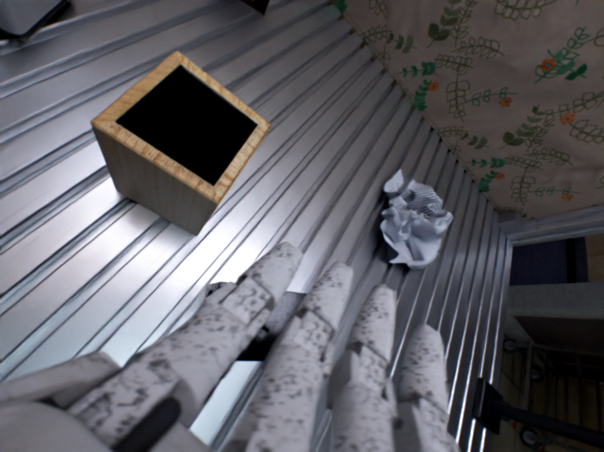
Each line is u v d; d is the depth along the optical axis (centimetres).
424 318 37.2
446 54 42.4
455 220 47.8
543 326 174.7
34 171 19.7
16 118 19.1
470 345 40.7
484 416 36.3
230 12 32.6
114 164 16.5
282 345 6.0
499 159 50.0
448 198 48.5
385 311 8.8
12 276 17.0
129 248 21.4
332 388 6.7
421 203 38.5
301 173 31.9
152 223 22.1
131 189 19.4
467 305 43.7
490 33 37.7
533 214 54.2
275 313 20.0
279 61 34.8
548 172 47.0
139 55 25.2
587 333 157.9
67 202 20.4
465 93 45.0
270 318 19.7
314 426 24.8
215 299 5.7
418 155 49.1
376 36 45.9
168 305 21.2
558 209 50.7
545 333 178.3
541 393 196.9
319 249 30.4
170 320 22.0
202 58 28.8
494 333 46.0
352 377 6.2
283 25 37.6
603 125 38.3
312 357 5.9
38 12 20.0
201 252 23.6
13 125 19.0
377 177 39.2
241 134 19.5
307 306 7.5
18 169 18.5
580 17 32.0
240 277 7.1
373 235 35.6
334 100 40.5
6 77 19.4
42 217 19.4
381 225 34.7
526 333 188.3
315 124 35.3
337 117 38.0
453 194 49.8
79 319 18.2
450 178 52.5
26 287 18.0
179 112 20.1
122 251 20.6
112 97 23.0
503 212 57.5
